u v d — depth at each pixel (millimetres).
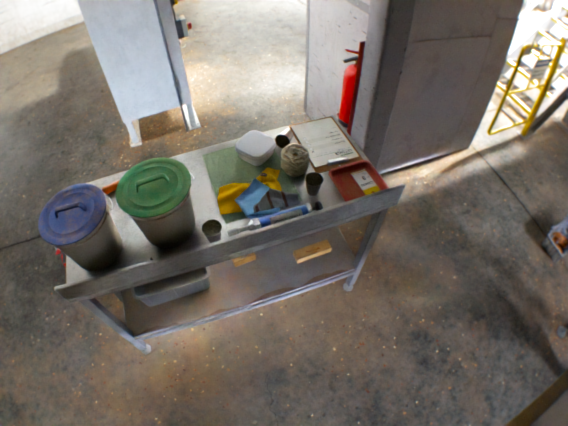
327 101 2427
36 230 2520
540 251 1807
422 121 2054
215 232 1246
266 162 1441
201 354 1809
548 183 2130
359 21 1661
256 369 1720
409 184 2330
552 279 1664
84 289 1127
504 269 1800
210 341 1850
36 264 2317
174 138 2956
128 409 1651
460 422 1334
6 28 5083
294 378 1662
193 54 3913
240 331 1865
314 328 1815
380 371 1605
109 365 1817
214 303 1702
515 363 1432
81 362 1840
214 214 1311
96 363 1830
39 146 3210
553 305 1559
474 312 1685
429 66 1697
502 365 1451
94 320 2003
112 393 1713
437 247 1991
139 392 1706
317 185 1236
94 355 1862
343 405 1533
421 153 2330
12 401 1699
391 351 1659
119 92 2506
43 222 1083
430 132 2166
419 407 1443
